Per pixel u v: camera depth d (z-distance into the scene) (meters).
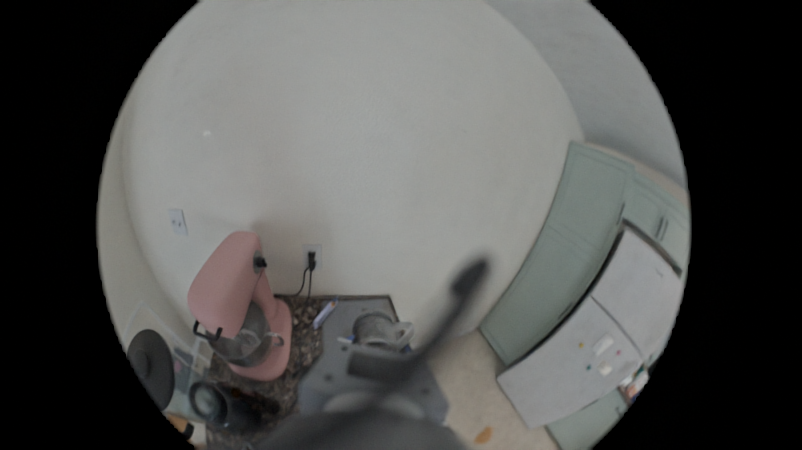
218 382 0.122
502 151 0.597
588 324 0.442
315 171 0.442
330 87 0.339
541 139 0.634
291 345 0.413
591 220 0.628
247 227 0.436
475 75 0.409
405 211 0.596
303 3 0.135
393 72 0.361
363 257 0.635
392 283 0.753
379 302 0.705
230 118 0.267
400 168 0.516
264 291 0.408
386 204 0.561
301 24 0.191
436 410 0.062
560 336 0.610
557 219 0.912
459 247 0.779
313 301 0.616
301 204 0.472
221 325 0.168
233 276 0.239
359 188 0.508
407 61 0.349
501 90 0.456
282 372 0.305
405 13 0.243
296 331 0.468
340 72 0.324
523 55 0.367
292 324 0.487
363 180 0.500
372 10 0.219
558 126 0.630
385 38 0.292
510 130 0.557
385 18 0.247
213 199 0.346
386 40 0.297
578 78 0.294
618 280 0.319
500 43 0.333
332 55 0.287
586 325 0.453
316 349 0.435
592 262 0.592
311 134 0.389
